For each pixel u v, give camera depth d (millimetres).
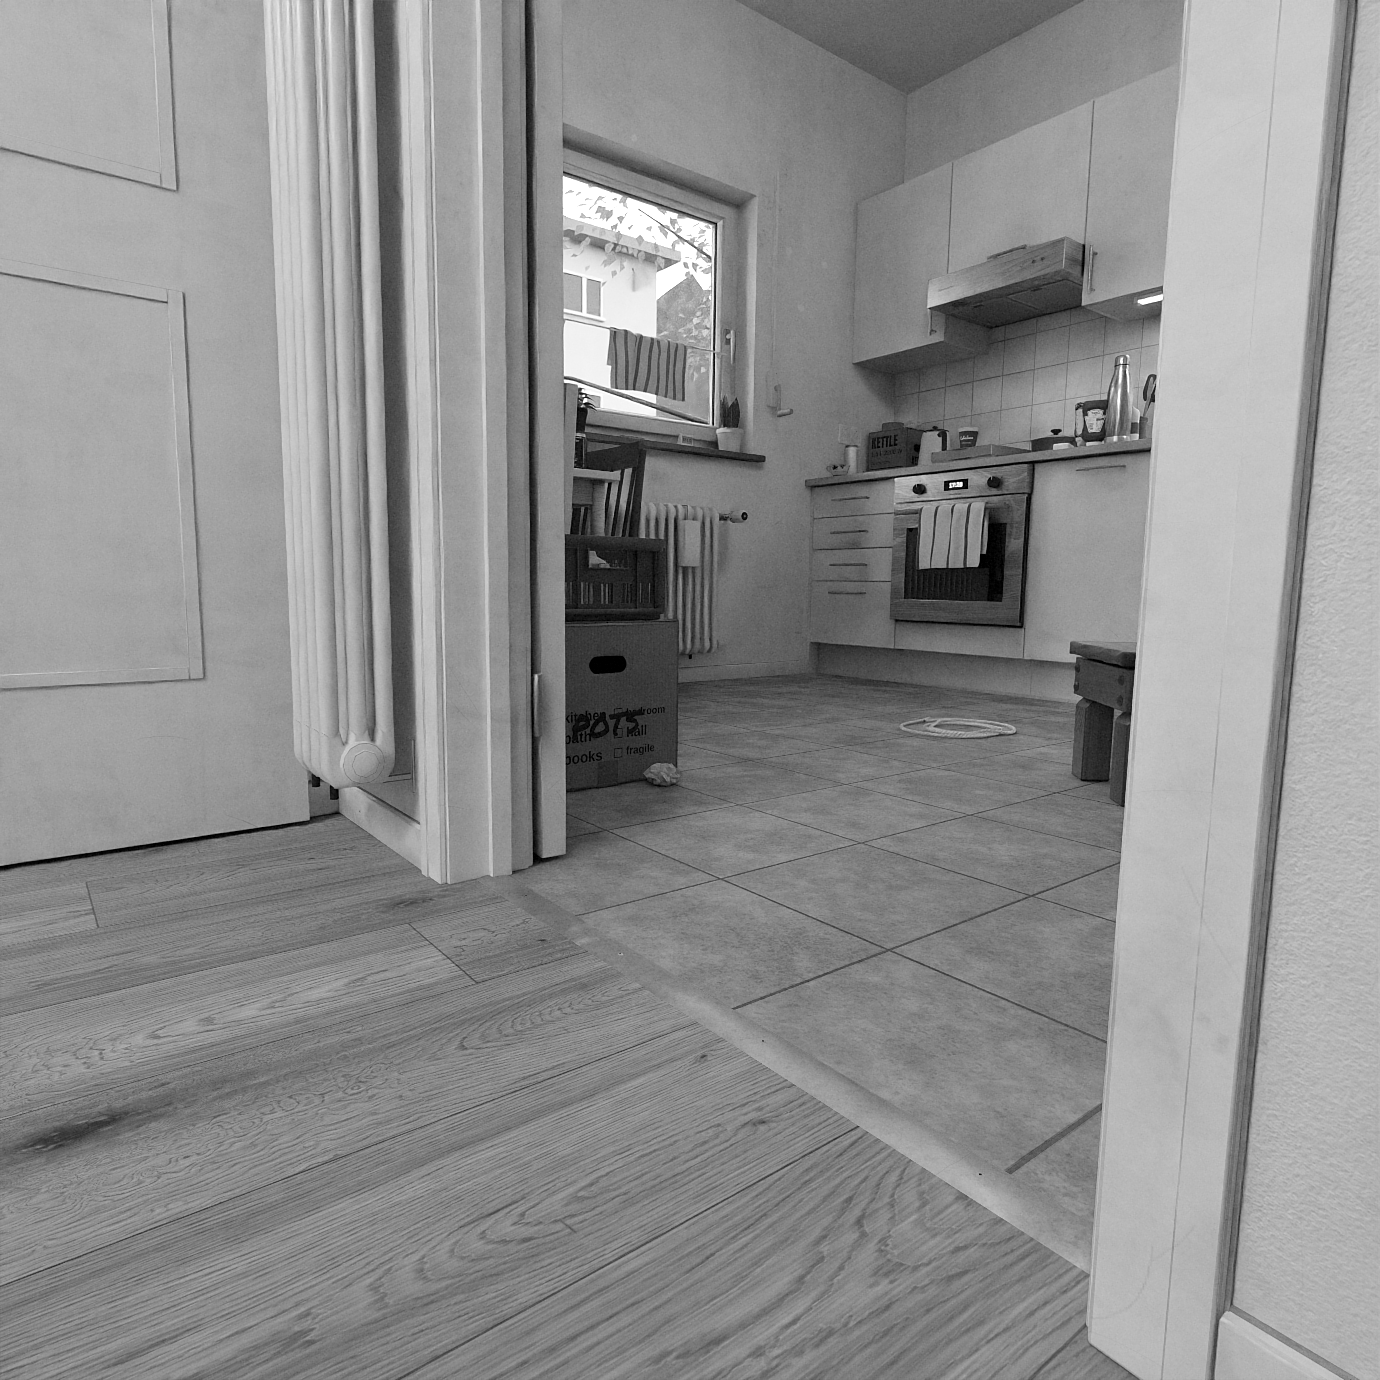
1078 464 3042
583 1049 783
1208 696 413
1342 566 378
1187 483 414
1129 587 2931
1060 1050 791
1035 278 3263
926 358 4017
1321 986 394
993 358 3899
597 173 3331
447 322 1122
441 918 1084
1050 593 3154
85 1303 503
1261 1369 414
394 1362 468
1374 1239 385
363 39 1117
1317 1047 397
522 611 1229
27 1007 848
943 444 3847
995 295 3458
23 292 1187
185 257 1296
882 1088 728
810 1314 501
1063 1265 540
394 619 1312
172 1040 791
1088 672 1847
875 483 3751
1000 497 3241
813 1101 708
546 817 1294
